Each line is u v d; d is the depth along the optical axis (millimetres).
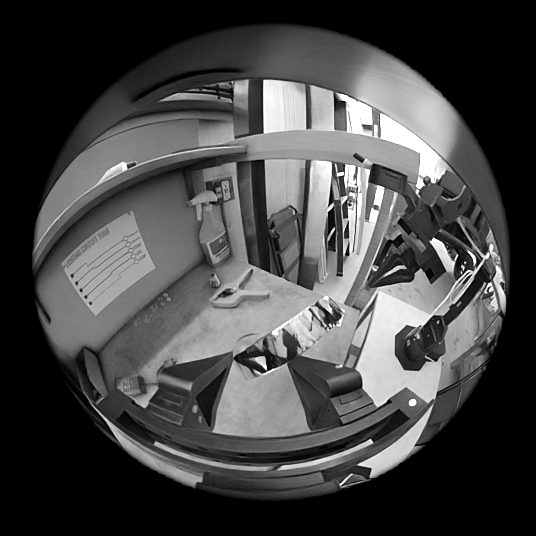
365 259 533
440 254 2032
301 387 80
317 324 98
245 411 194
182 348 301
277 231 977
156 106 145
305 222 437
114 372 171
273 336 94
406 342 338
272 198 936
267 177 813
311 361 85
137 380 175
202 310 401
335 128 1218
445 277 1462
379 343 392
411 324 411
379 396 241
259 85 289
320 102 201
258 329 358
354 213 3561
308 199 387
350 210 3744
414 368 259
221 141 471
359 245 1964
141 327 327
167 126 239
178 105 198
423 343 269
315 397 69
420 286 1441
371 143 169
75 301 134
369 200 2899
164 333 327
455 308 177
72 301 122
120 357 221
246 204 528
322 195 361
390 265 150
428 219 107
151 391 182
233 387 238
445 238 1166
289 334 94
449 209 73
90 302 192
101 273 230
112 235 245
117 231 257
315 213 401
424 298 1269
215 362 80
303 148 250
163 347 292
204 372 60
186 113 257
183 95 166
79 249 147
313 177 343
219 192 516
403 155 143
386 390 248
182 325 356
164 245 416
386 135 3290
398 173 104
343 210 1708
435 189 84
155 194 327
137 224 310
